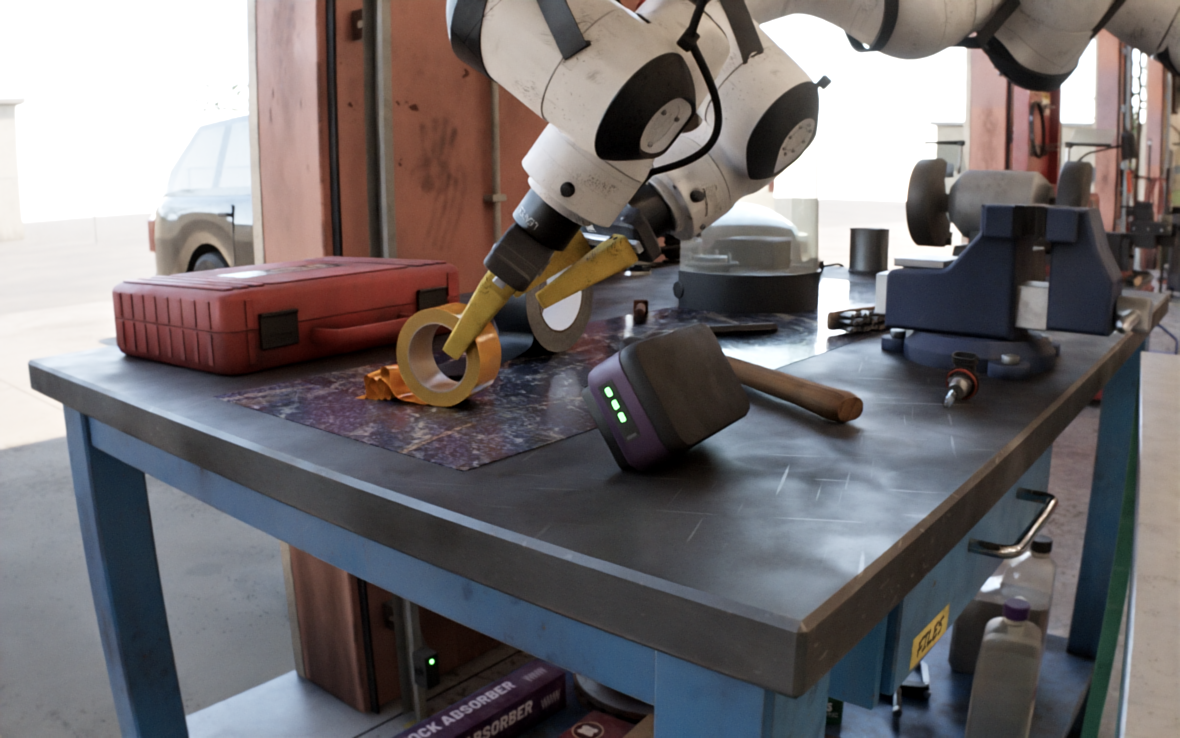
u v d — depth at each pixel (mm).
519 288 685
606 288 1651
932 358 933
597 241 848
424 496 558
